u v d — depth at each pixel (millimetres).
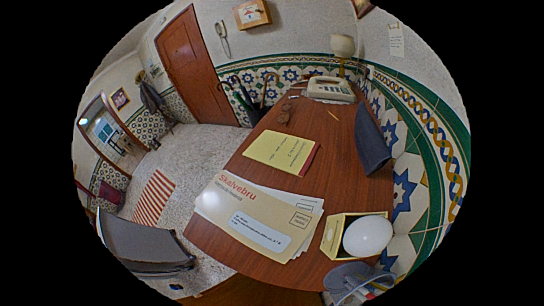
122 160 2069
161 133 2017
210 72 935
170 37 438
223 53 718
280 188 216
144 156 1752
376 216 77
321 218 164
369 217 80
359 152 219
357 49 385
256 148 286
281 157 257
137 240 225
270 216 173
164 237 525
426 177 78
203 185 1102
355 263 83
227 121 1657
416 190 94
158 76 1106
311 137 291
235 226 165
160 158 1555
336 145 262
